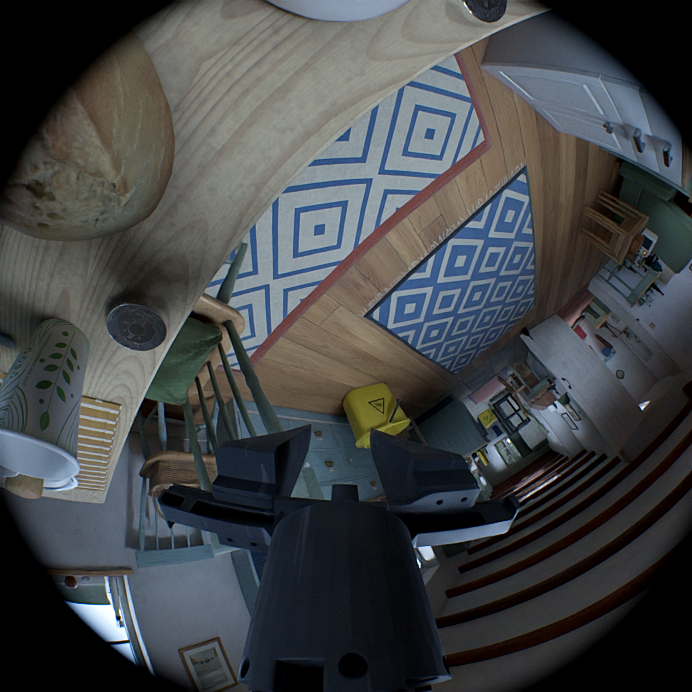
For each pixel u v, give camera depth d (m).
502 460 7.577
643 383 3.474
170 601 0.671
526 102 0.730
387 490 0.131
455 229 1.216
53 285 0.104
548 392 4.137
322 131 0.126
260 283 1.006
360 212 0.948
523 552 2.117
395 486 0.120
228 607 0.848
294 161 0.135
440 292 1.571
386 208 0.977
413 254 1.243
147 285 0.148
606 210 1.689
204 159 0.111
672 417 1.719
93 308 0.134
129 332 0.152
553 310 3.014
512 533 2.852
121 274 0.132
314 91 0.105
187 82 0.074
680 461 1.098
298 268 1.033
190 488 0.093
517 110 0.760
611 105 0.354
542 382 3.409
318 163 0.738
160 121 0.063
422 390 2.846
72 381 0.114
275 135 0.118
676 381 1.784
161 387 0.497
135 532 0.802
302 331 1.336
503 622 1.121
